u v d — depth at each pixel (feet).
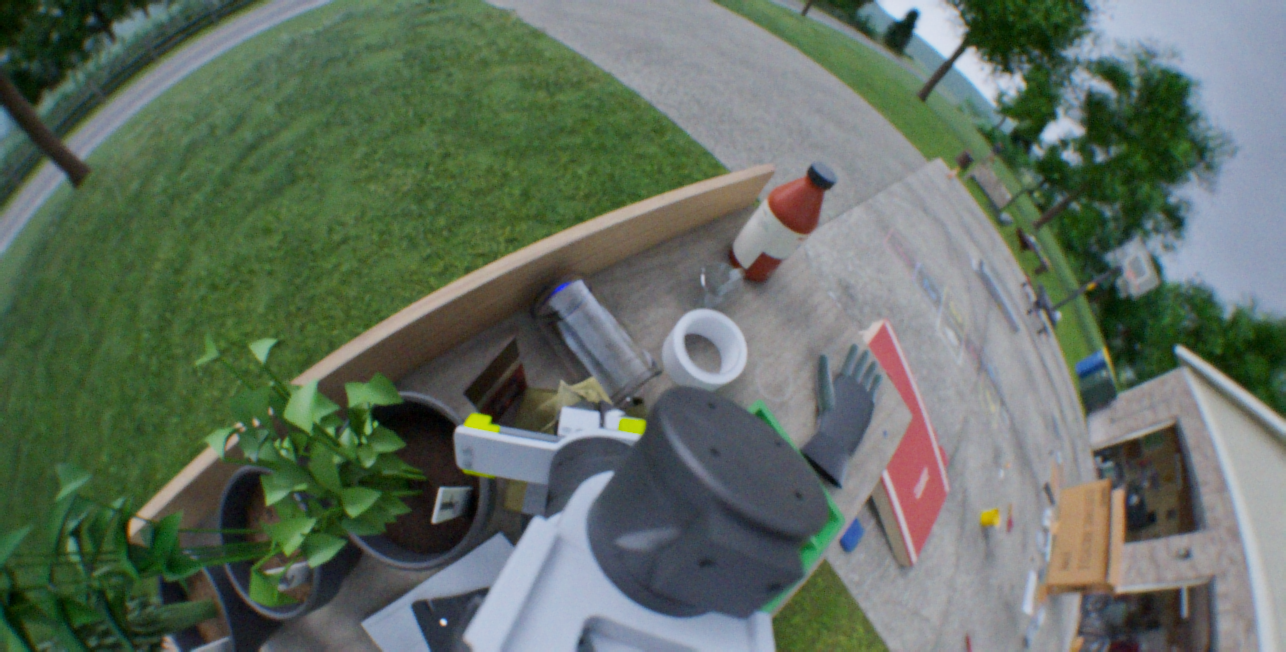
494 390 1.005
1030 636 3.868
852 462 1.551
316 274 3.827
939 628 3.838
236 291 3.277
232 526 0.497
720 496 0.205
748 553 0.178
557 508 0.440
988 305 9.047
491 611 0.173
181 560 0.187
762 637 0.242
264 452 0.326
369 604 0.817
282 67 5.703
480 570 0.989
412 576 0.927
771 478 0.252
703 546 0.179
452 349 1.311
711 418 0.299
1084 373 13.106
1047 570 5.179
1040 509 6.073
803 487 0.265
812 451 1.402
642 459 0.266
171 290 2.635
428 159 5.111
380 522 0.497
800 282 1.937
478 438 0.560
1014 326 9.282
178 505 0.451
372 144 5.017
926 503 4.386
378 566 0.898
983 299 9.032
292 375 3.265
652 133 6.758
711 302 1.706
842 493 1.470
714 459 0.235
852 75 17.731
